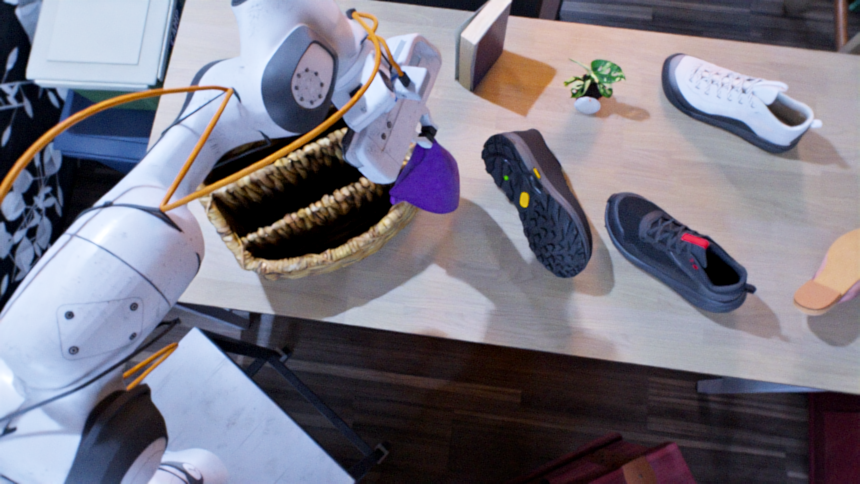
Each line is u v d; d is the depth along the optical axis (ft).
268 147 3.636
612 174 4.051
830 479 5.393
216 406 3.864
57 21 5.008
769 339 3.791
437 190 3.368
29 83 5.442
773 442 5.965
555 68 4.234
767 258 3.908
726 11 7.059
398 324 3.840
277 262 3.496
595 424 6.024
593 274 3.898
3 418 1.694
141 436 1.807
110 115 5.668
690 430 6.000
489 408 6.071
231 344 4.514
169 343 6.257
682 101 4.061
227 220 3.479
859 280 3.630
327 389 6.132
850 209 3.976
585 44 4.274
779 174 4.037
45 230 5.796
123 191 1.856
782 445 5.957
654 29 7.017
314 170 3.653
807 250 3.917
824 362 3.755
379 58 2.115
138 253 1.750
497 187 4.040
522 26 4.313
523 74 4.227
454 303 3.866
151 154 2.192
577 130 4.126
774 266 3.896
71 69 4.931
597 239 3.951
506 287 3.886
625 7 7.087
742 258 3.910
